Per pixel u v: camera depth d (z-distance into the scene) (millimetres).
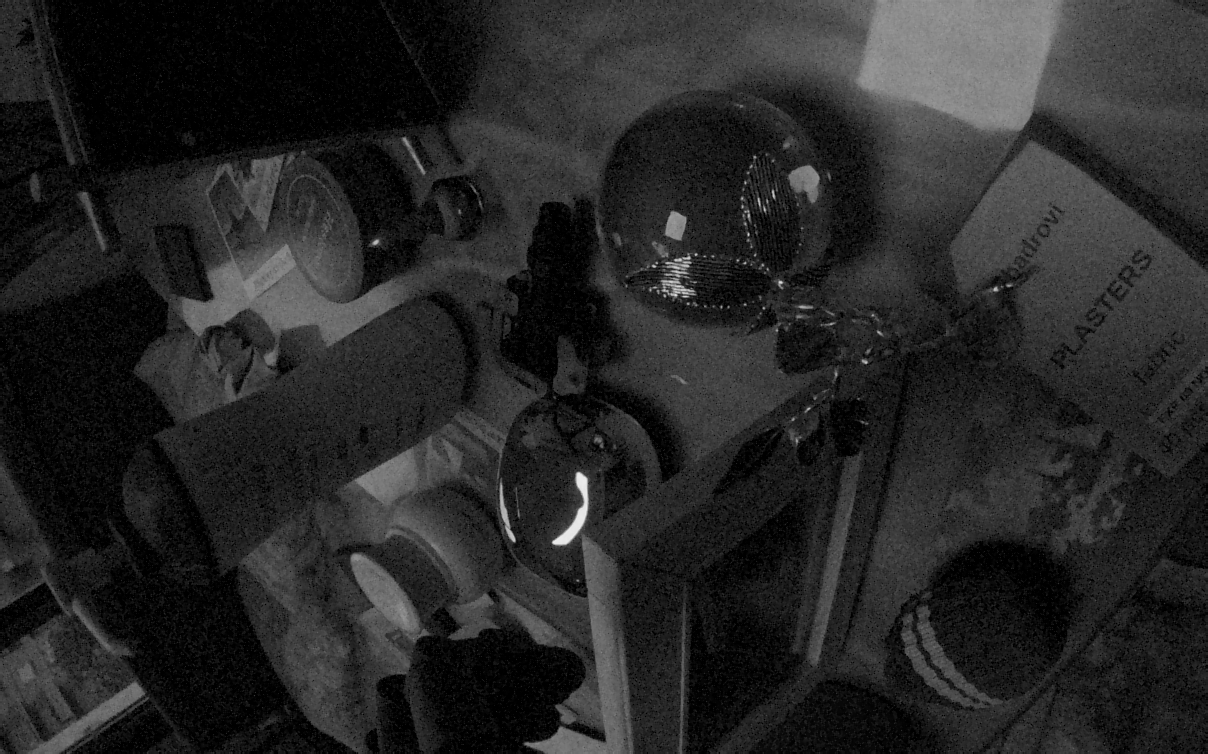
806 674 312
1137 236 187
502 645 124
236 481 282
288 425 313
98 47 188
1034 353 215
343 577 1400
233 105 237
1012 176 202
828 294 204
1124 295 194
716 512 198
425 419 398
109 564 242
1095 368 206
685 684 219
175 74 217
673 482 200
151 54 210
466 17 341
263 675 1958
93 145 176
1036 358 215
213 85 232
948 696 253
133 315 1283
